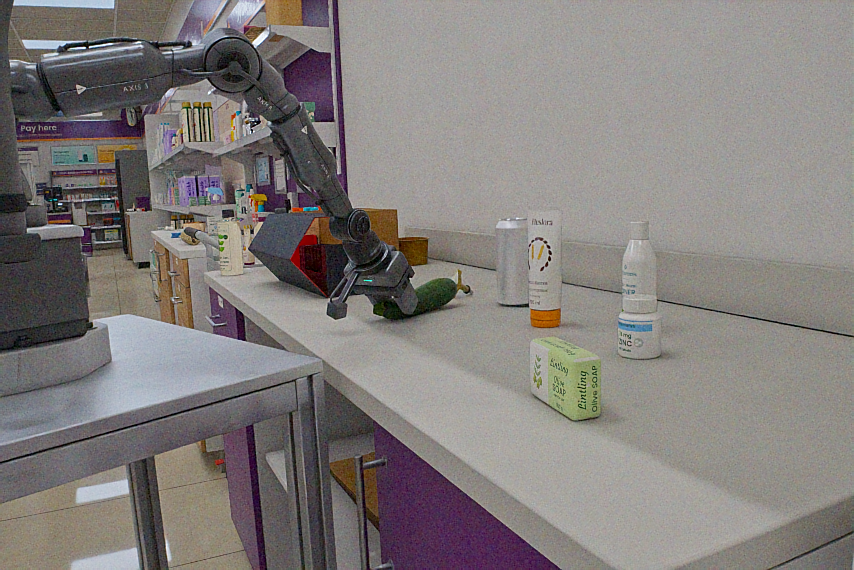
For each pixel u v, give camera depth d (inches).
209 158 199.81
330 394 67.48
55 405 26.45
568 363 24.79
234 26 153.43
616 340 37.16
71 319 30.23
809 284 37.53
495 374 31.62
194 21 242.21
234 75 32.71
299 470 32.23
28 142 565.92
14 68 29.35
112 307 272.82
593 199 55.30
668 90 46.75
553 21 57.48
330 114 111.91
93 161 589.68
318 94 116.76
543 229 40.69
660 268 48.00
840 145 35.94
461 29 71.70
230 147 141.18
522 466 21.26
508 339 38.51
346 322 45.28
